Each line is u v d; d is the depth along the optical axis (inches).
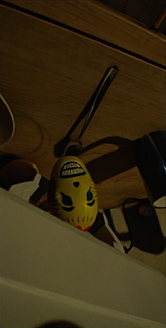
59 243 2.76
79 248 3.01
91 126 7.43
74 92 5.84
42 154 8.89
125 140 8.60
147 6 27.44
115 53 4.84
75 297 2.19
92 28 4.29
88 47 4.62
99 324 2.21
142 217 21.69
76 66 5.05
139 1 26.76
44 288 2.00
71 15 4.00
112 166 10.90
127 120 7.34
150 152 6.10
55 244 2.68
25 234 2.42
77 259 2.76
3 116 5.78
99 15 4.06
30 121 6.78
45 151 8.68
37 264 2.18
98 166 10.69
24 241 2.31
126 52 5.08
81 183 4.62
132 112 6.96
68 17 4.03
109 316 2.42
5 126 6.07
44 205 16.38
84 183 4.69
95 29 4.32
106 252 3.50
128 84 5.78
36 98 5.88
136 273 3.69
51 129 7.32
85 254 3.00
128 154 9.82
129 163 10.79
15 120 6.65
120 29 4.37
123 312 2.56
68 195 4.42
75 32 4.37
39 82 5.37
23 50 4.50
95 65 5.09
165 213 23.61
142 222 21.16
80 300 2.21
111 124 7.46
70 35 4.32
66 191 4.47
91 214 4.54
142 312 2.85
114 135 8.15
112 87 5.83
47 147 8.41
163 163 5.72
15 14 3.80
